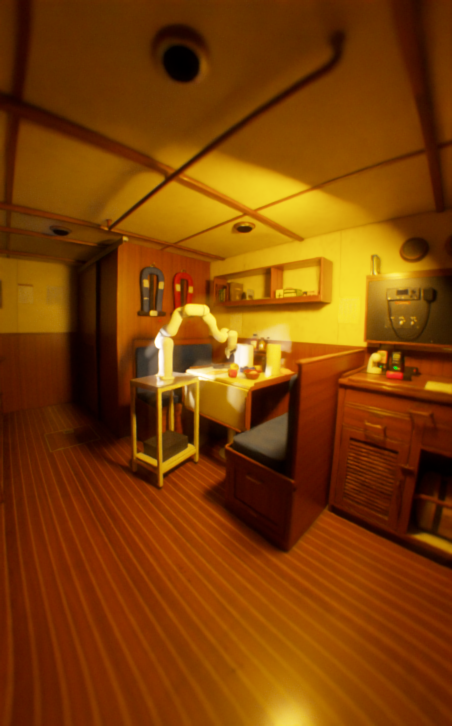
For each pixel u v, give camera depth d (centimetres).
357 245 175.5
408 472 109.2
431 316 133.8
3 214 154.9
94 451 204.2
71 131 82.0
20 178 114.9
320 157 102.2
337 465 135.3
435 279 131.4
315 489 128.5
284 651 70.6
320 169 111.0
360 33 50.3
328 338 195.1
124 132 88.9
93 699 56.6
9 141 86.8
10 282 270.8
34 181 118.9
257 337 248.5
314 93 70.0
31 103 70.9
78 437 227.8
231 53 58.3
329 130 85.8
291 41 54.1
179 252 258.7
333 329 191.9
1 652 64.3
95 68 61.2
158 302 246.5
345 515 136.2
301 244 209.1
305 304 208.9
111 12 47.0
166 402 213.7
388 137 85.8
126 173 117.2
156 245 235.3
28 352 289.4
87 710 54.6
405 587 90.1
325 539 119.7
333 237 188.4
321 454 129.8
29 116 72.3
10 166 103.1
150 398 214.2
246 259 255.6
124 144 95.9
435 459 142.3
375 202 137.9
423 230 144.6
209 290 300.7
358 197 134.1
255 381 179.0
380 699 57.3
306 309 208.3
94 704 55.7
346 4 44.6
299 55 57.8
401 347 157.6
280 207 152.7
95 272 261.3
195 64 58.5
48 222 173.9
